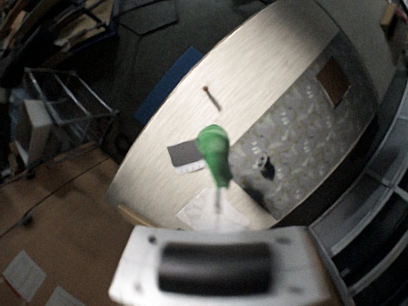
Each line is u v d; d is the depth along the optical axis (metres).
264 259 0.065
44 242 0.463
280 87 0.489
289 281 0.062
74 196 0.883
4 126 1.436
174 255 0.070
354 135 0.519
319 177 0.602
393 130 1.095
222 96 0.515
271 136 0.553
